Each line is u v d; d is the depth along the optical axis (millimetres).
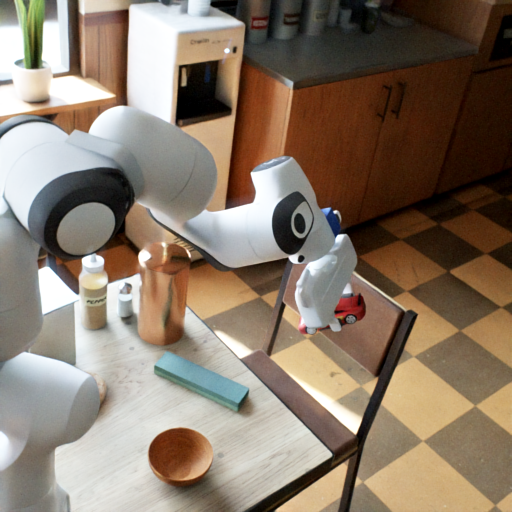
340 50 2959
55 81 2626
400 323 1640
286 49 2883
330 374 2624
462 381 2681
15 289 807
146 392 1438
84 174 750
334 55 2895
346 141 2976
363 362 1732
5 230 779
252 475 1300
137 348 1541
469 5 3264
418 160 3421
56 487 1099
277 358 2660
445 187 3734
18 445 940
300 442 1379
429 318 2980
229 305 2887
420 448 2380
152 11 2556
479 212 3808
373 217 3430
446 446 2402
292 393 1876
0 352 848
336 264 1202
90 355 1505
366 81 2854
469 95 3410
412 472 2292
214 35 2514
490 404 2596
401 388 2609
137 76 2691
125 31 2700
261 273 3099
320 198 3070
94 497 1222
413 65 2997
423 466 2318
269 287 3022
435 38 3281
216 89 2800
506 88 3602
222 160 2867
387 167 3279
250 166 2947
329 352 2724
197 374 1463
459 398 2603
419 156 3408
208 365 1524
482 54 3330
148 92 2659
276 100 2696
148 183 838
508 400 2626
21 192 757
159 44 2504
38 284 852
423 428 2457
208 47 2524
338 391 2556
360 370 2662
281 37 2976
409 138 3271
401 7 3570
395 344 1659
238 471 1304
